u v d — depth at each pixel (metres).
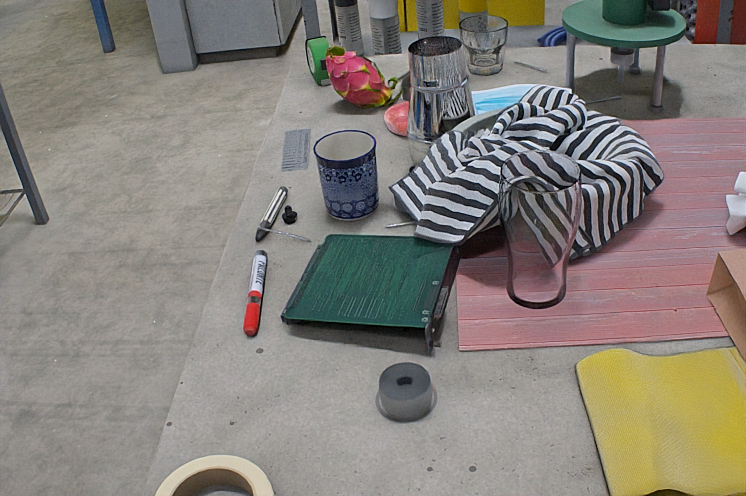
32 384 1.808
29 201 2.366
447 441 0.675
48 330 1.976
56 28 4.207
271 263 0.917
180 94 3.146
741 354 0.707
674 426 0.630
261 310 0.848
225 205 2.393
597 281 0.826
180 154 2.705
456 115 1.005
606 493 0.608
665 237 0.876
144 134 2.875
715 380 0.683
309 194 1.034
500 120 0.938
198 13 3.237
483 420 0.690
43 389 1.791
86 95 3.279
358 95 1.201
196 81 3.240
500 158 0.843
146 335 1.925
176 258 2.188
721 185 0.952
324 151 0.974
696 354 0.716
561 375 0.724
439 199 0.853
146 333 1.931
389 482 0.645
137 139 2.847
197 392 0.754
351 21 1.787
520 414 0.691
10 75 3.662
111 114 3.070
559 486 0.621
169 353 1.862
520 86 1.205
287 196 1.036
